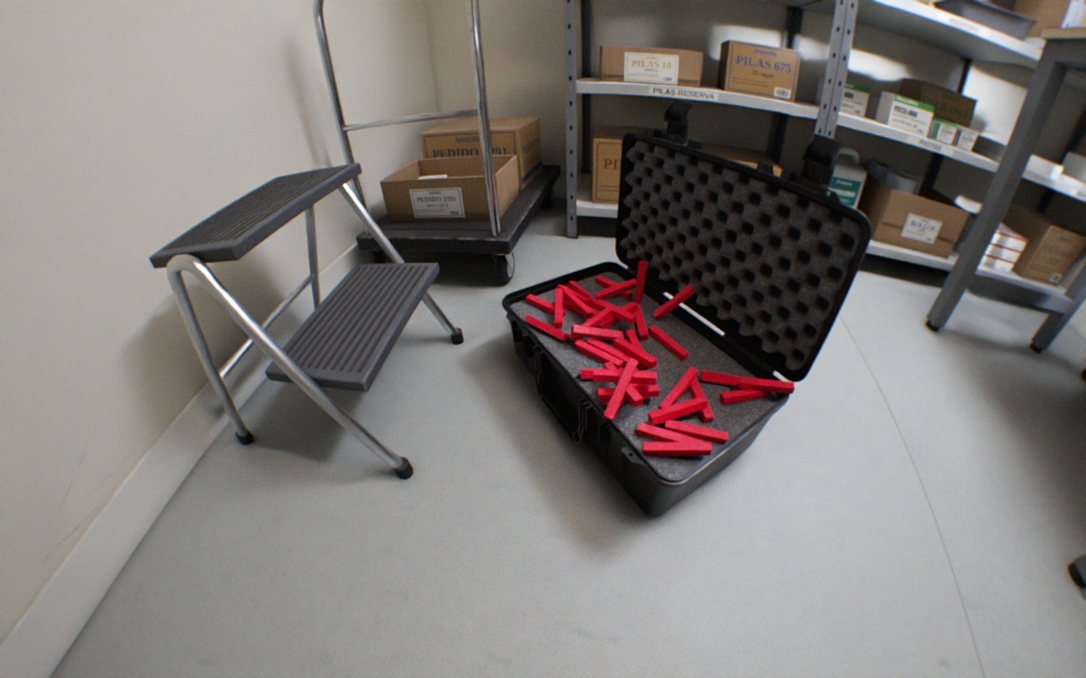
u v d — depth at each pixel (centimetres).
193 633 36.4
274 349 45.7
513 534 54.2
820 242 44.7
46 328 32.1
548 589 47.4
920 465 54.0
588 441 64.7
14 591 23.0
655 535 52.7
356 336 57.7
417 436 69.0
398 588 47.1
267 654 36.8
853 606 38.6
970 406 62.2
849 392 70.8
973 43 58.5
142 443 49.9
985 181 100.7
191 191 56.0
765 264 54.7
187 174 54.1
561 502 58.2
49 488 31.4
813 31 95.5
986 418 58.6
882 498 50.8
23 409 28.6
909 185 90.8
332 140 93.6
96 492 39.5
